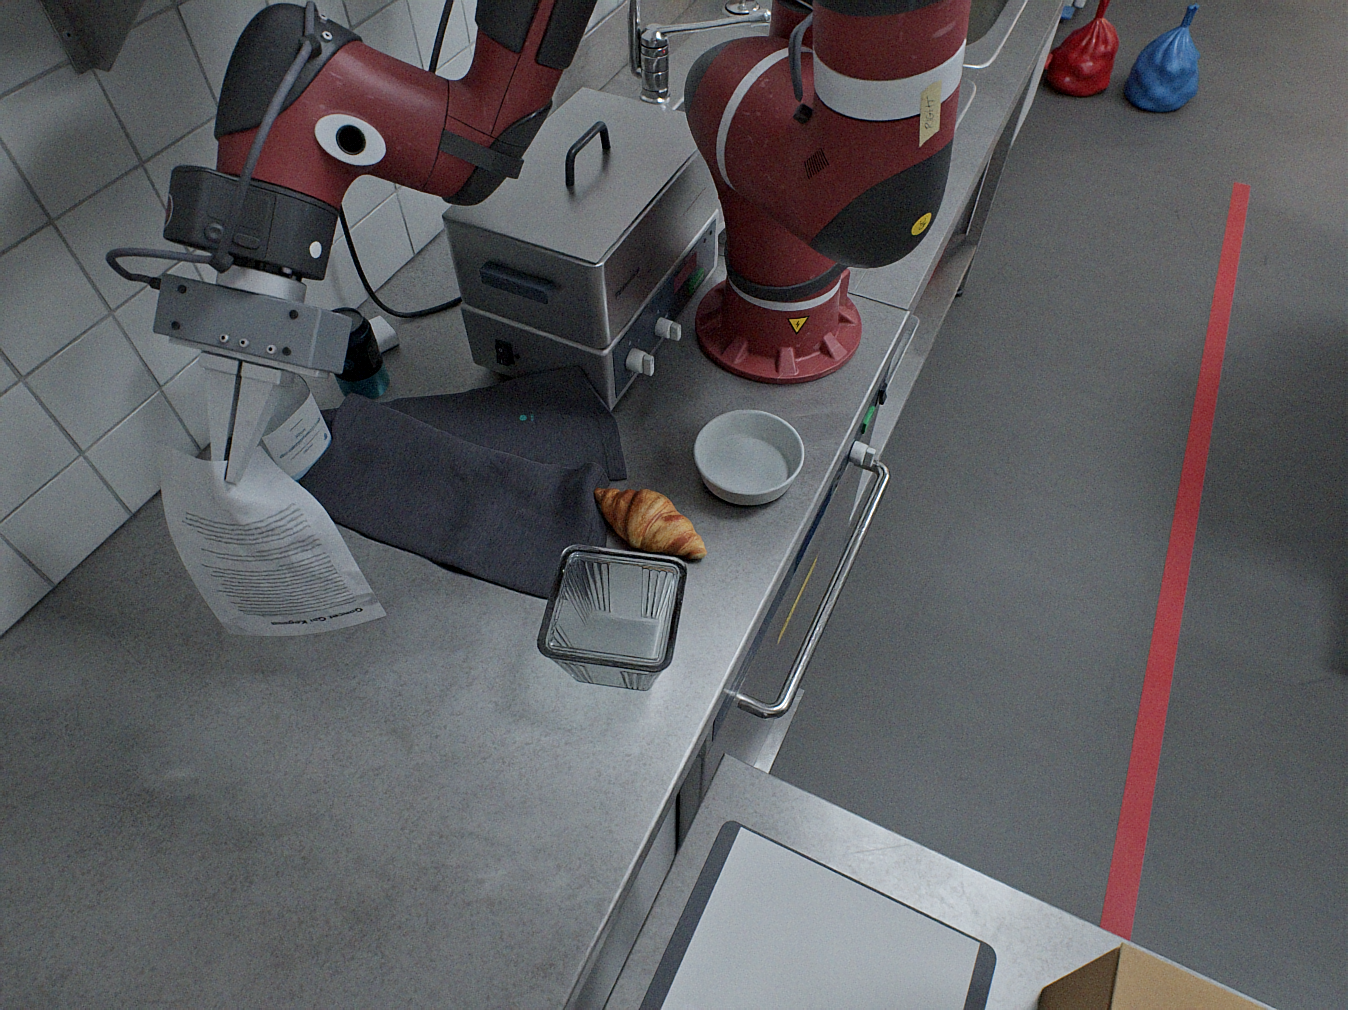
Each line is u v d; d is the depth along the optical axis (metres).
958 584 1.945
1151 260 2.648
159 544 0.916
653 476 0.969
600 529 0.909
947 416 2.258
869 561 1.984
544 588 0.875
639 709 0.801
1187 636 1.863
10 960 0.676
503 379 1.064
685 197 0.986
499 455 0.955
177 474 0.683
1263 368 2.360
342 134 0.685
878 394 1.162
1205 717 1.751
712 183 1.046
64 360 0.808
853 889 0.701
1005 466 2.154
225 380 0.642
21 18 0.680
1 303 0.741
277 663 0.831
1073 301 2.533
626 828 0.735
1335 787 1.663
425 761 0.772
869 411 1.139
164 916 0.695
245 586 0.743
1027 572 1.964
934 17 0.567
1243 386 2.319
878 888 0.705
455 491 0.948
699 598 0.873
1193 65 3.067
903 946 0.676
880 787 1.668
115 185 0.794
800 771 1.687
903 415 2.260
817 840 0.728
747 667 0.939
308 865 0.718
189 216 0.583
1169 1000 0.524
